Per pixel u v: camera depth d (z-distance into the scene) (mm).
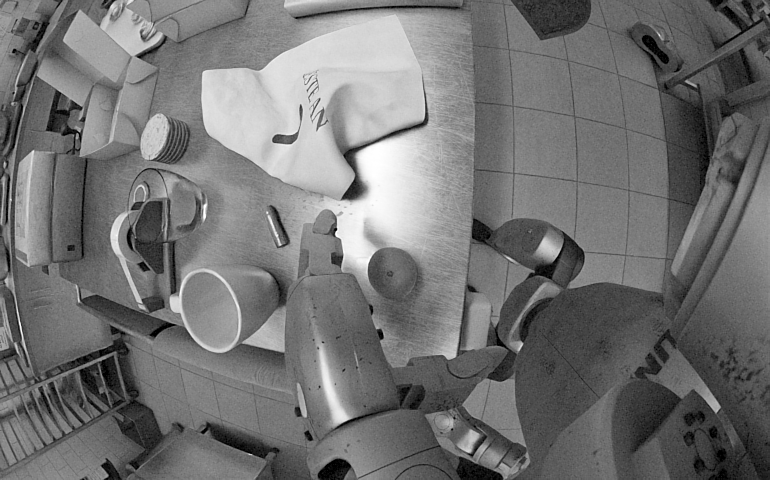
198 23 308
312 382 115
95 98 318
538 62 1062
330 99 246
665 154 987
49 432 679
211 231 350
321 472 111
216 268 248
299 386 129
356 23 301
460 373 152
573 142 1074
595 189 1076
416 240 312
